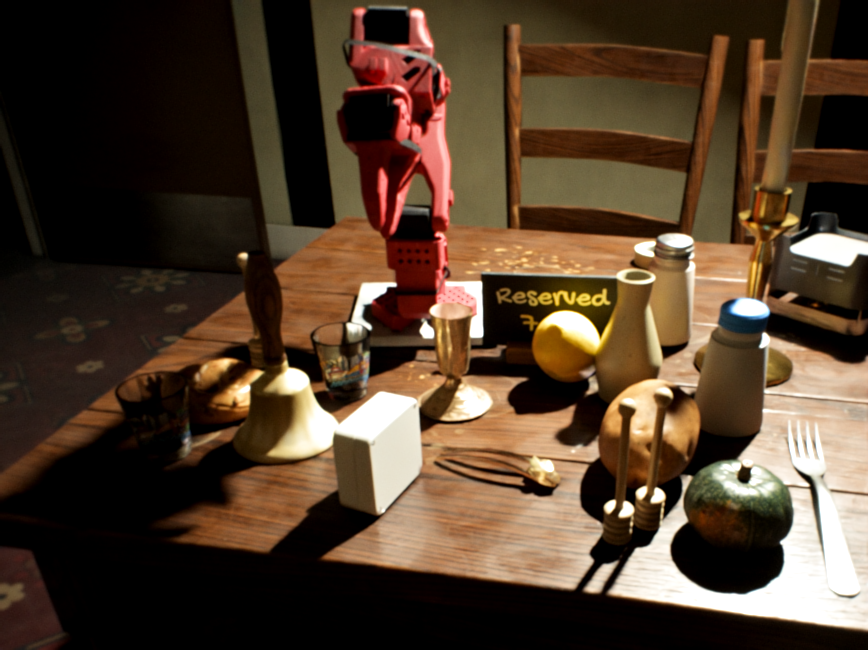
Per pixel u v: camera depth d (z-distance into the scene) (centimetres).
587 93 268.2
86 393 220.7
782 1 245.4
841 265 81.0
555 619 52.1
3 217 328.7
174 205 290.4
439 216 73.6
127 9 257.7
